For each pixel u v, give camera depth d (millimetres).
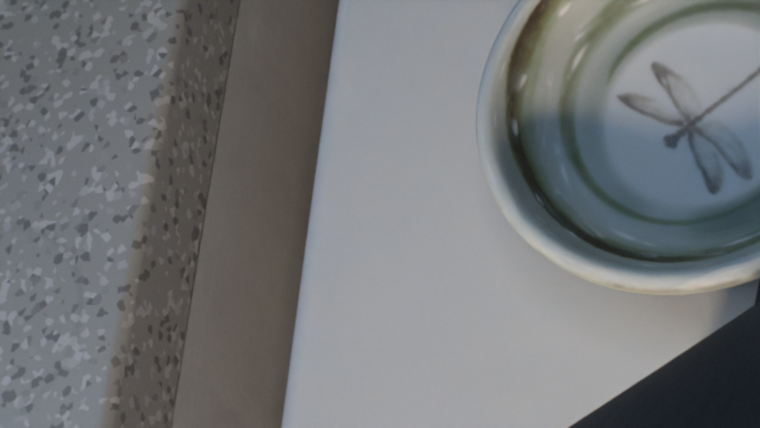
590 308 419
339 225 455
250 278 520
